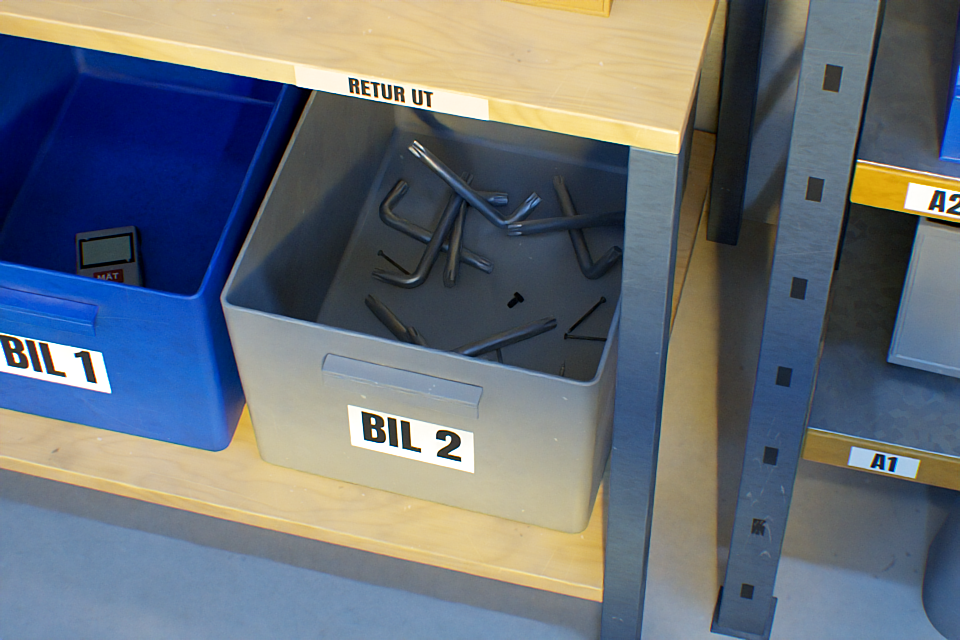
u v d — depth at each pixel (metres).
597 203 1.876
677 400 1.896
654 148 1.225
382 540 1.674
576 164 1.905
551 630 1.756
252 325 1.553
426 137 1.929
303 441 1.670
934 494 1.828
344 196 1.812
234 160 1.918
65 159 1.924
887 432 1.498
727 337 1.938
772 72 1.860
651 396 1.420
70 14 1.281
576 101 1.226
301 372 1.587
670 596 1.773
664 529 1.813
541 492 1.629
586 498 1.627
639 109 1.221
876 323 1.558
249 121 1.947
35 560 1.808
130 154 1.925
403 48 1.256
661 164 1.234
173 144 1.932
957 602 1.709
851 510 1.820
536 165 1.905
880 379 1.526
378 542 1.675
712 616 1.760
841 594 1.769
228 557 1.806
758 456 1.539
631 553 1.586
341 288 1.824
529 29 1.263
